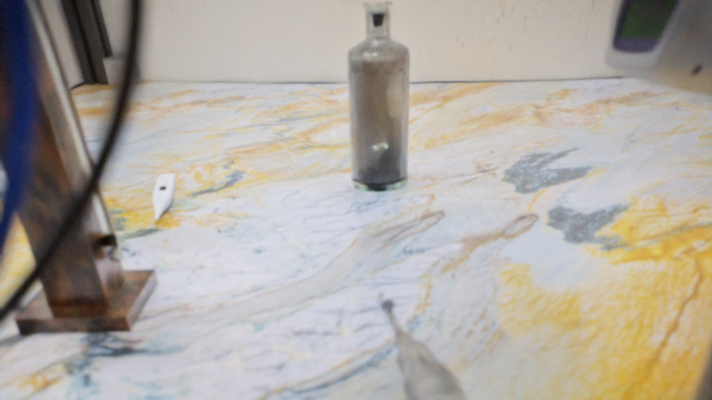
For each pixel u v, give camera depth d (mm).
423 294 466
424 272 495
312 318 445
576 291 460
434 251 525
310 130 835
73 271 432
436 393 319
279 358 405
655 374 375
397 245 538
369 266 508
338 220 588
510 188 633
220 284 492
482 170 681
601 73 982
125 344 425
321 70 1056
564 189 623
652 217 558
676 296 447
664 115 803
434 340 415
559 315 434
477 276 486
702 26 340
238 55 1063
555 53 975
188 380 389
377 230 565
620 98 882
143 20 153
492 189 634
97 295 441
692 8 327
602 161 682
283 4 1013
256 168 718
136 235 574
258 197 643
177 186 677
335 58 1038
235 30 1043
